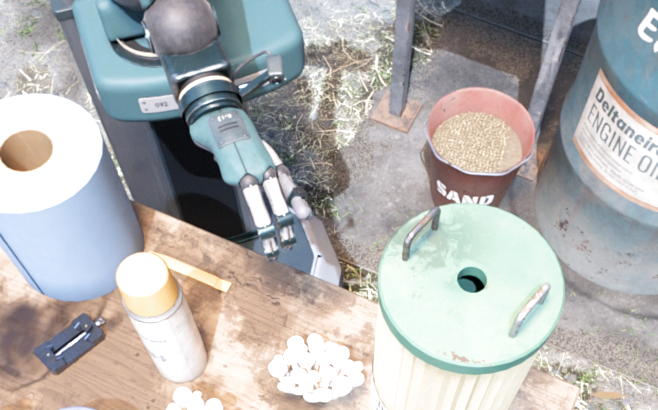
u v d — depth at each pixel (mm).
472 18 2373
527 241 591
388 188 2109
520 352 553
